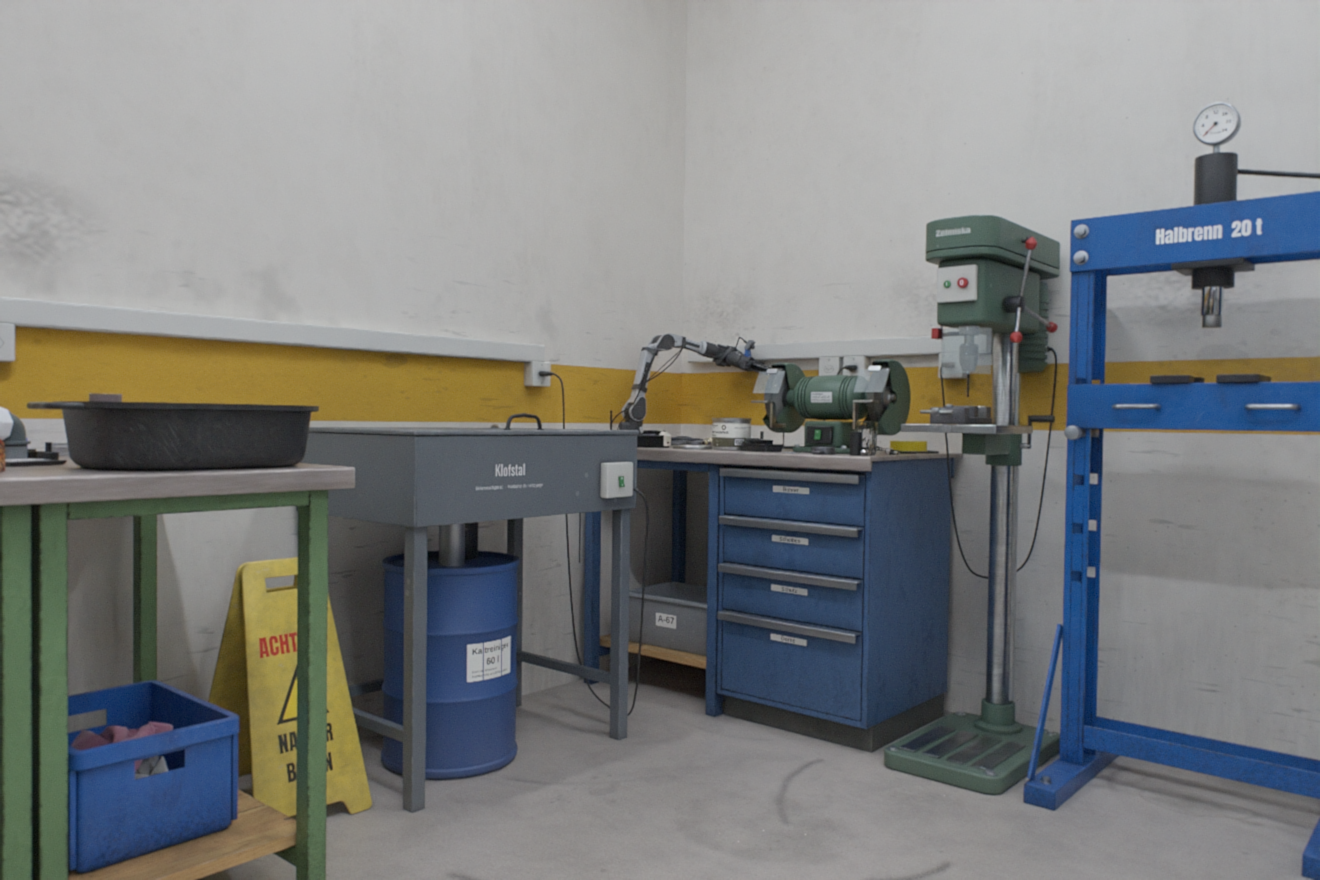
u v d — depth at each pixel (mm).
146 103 2432
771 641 3053
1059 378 3056
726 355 3726
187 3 2501
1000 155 3171
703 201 3964
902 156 3395
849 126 3528
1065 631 2672
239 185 2615
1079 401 2628
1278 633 2682
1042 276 2995
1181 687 2840
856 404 2951
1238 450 2741
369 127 2909
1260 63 2698
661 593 3744
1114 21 2942
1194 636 2817
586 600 3580
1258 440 2709
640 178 3821
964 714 3094
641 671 3770
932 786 2618
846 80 3534
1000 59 3169
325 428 2608
